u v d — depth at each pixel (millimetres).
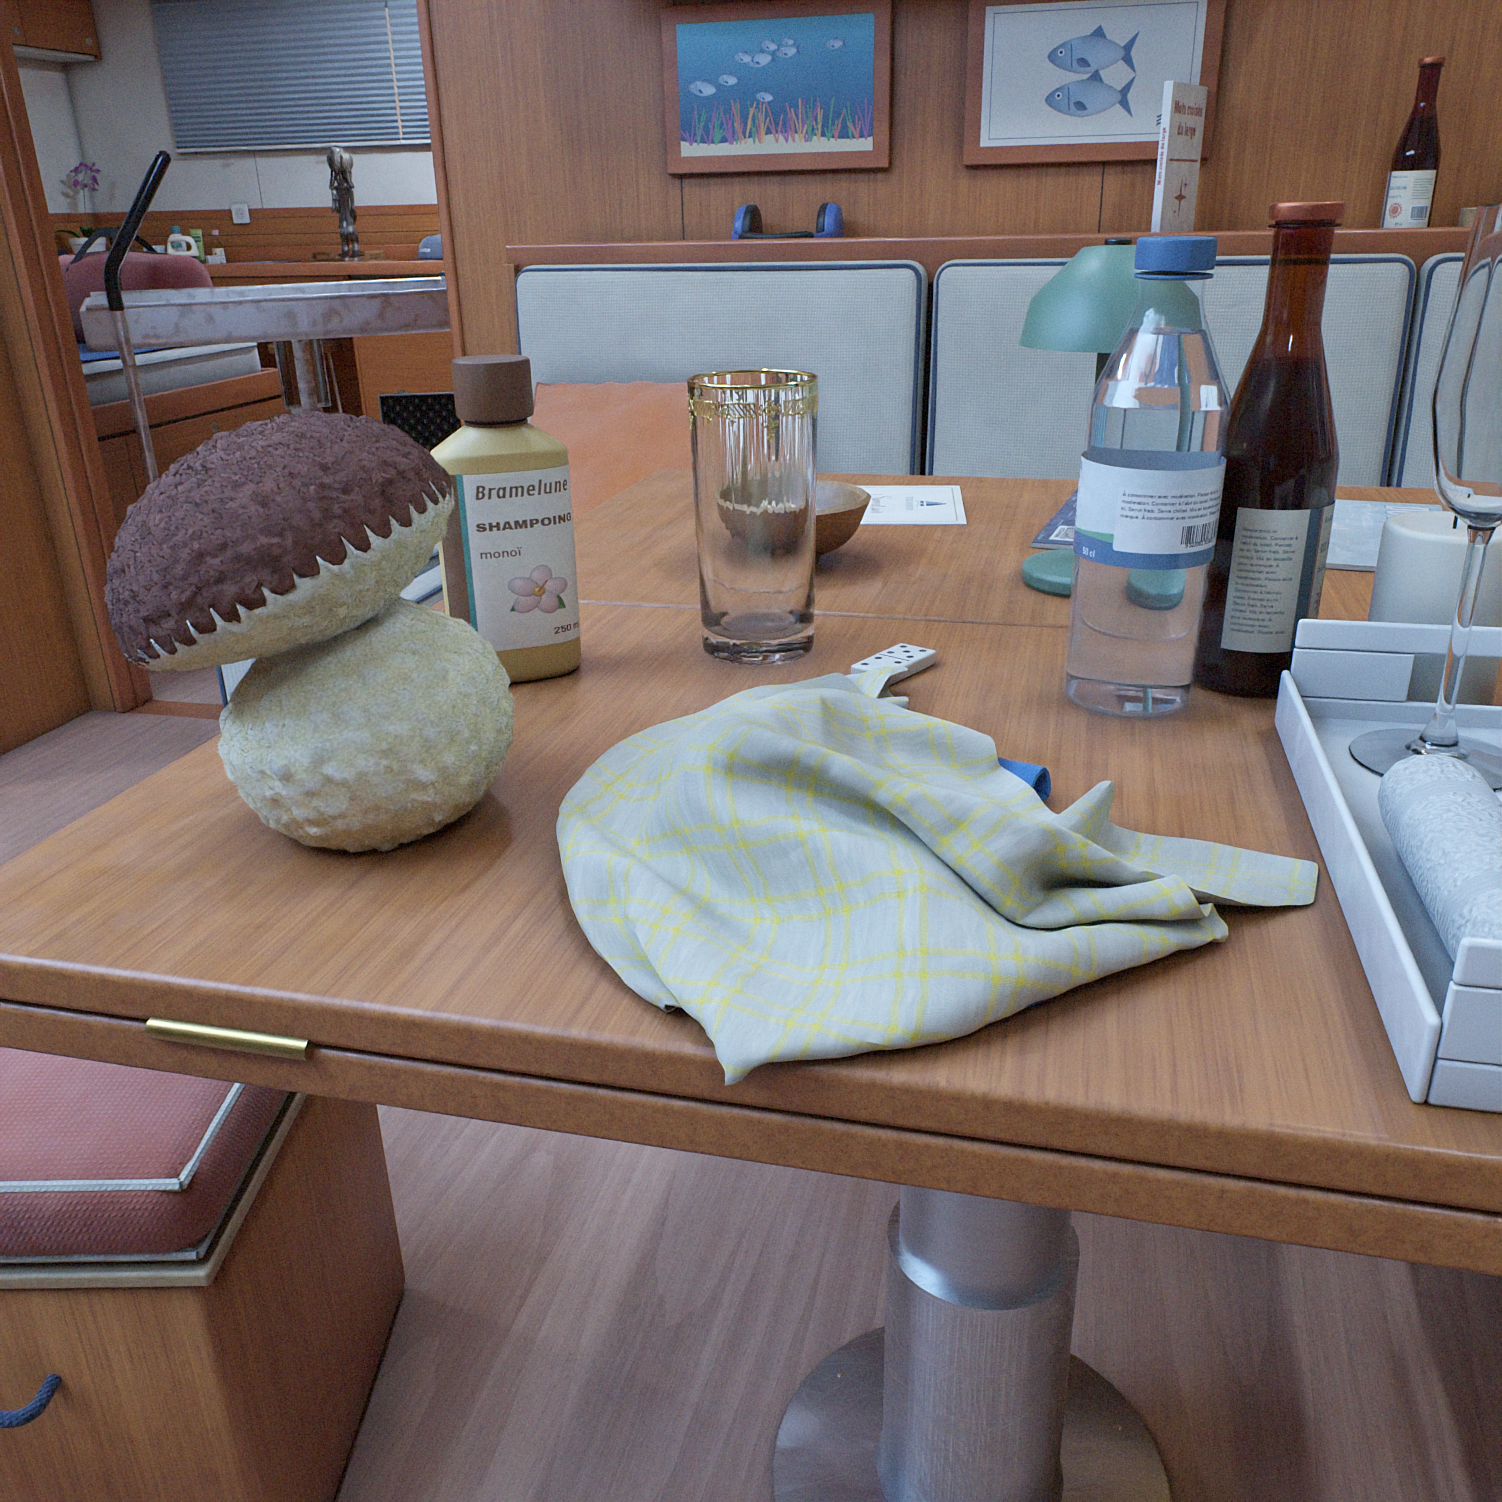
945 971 391
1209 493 586
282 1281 934
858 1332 1190
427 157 5514
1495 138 1772
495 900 476
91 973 439
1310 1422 1093
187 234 5912
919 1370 943
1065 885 459
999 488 1136
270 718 484
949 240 1786
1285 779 559
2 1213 786
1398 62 1766
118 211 5951
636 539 991
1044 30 1838
